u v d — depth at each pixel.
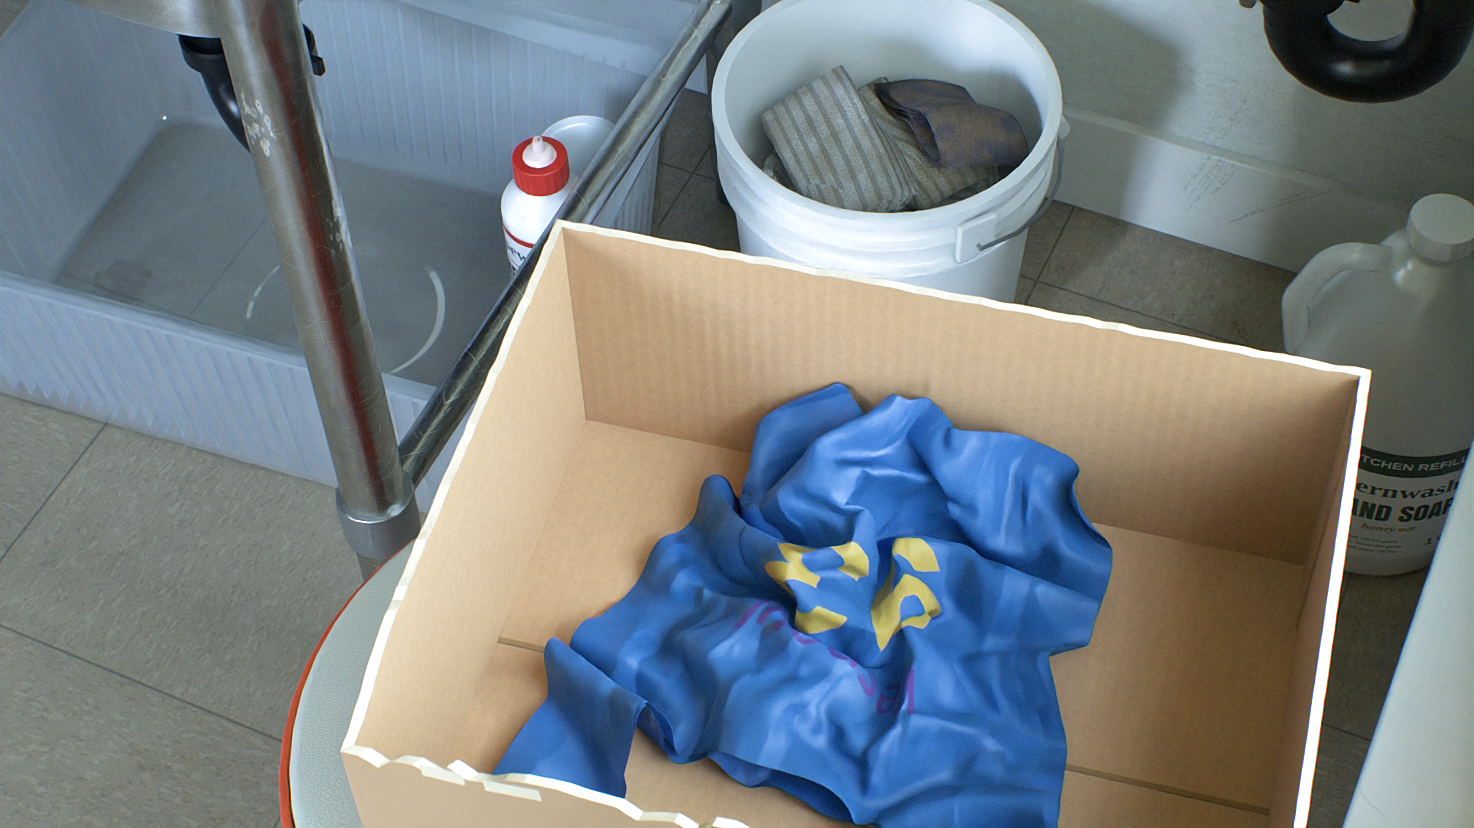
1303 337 1.621
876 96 1.787
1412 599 1.707
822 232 1.660
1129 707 1.078
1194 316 1.878
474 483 1.026
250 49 1.171
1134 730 1.070
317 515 1.788
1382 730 1.139
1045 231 1.940
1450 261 1.536
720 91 1.711
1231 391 1.042
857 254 1.669
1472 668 1.159
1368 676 1.668
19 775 1.657
